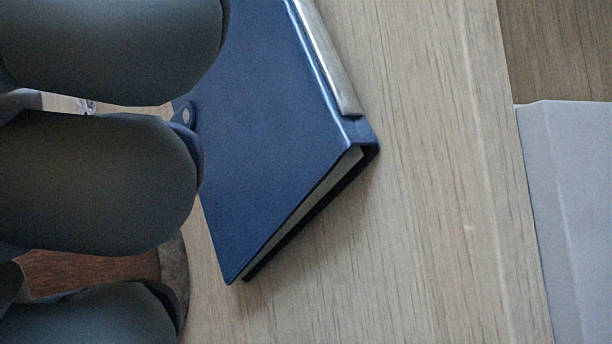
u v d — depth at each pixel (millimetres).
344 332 292
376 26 263
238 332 380
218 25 79
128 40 70
